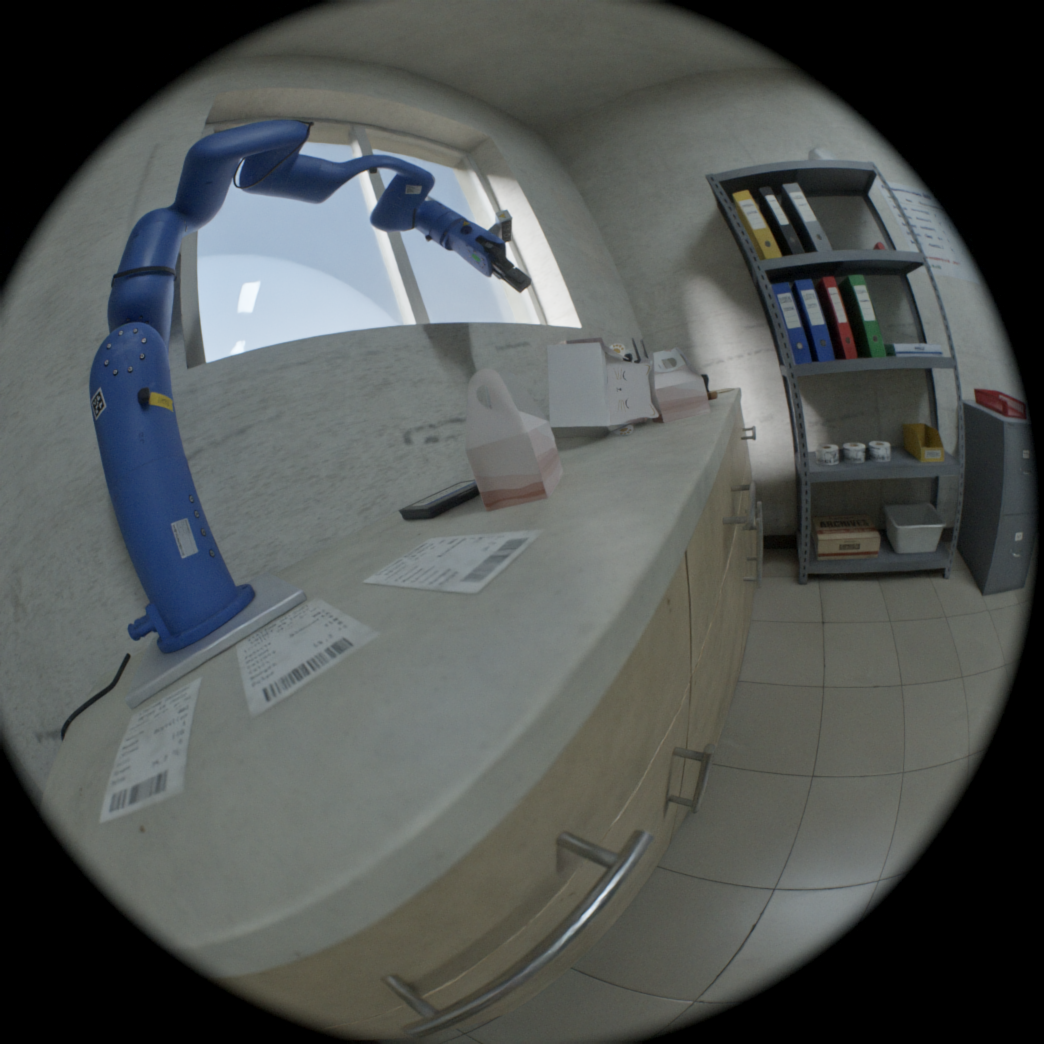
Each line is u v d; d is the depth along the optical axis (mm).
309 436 447
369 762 82
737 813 453
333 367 469
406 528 386
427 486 593
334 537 473
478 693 103
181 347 292
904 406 634
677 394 527
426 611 172
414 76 466
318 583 285
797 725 573
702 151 698
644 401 548
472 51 362
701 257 1067
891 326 533
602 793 147
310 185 281
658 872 405
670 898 321
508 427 300
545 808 110
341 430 483
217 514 351
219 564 247
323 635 175
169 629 195
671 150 791
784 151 398
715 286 1101
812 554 1065
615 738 152
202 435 333
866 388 775
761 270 730
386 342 534
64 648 145
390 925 52
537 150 999
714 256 1023
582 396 545
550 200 991
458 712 97
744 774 545
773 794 439
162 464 194
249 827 53
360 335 498
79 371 166
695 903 277
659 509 199
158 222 125
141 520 176
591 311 1085
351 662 142
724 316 1146
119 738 83
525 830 101
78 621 176
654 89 531
